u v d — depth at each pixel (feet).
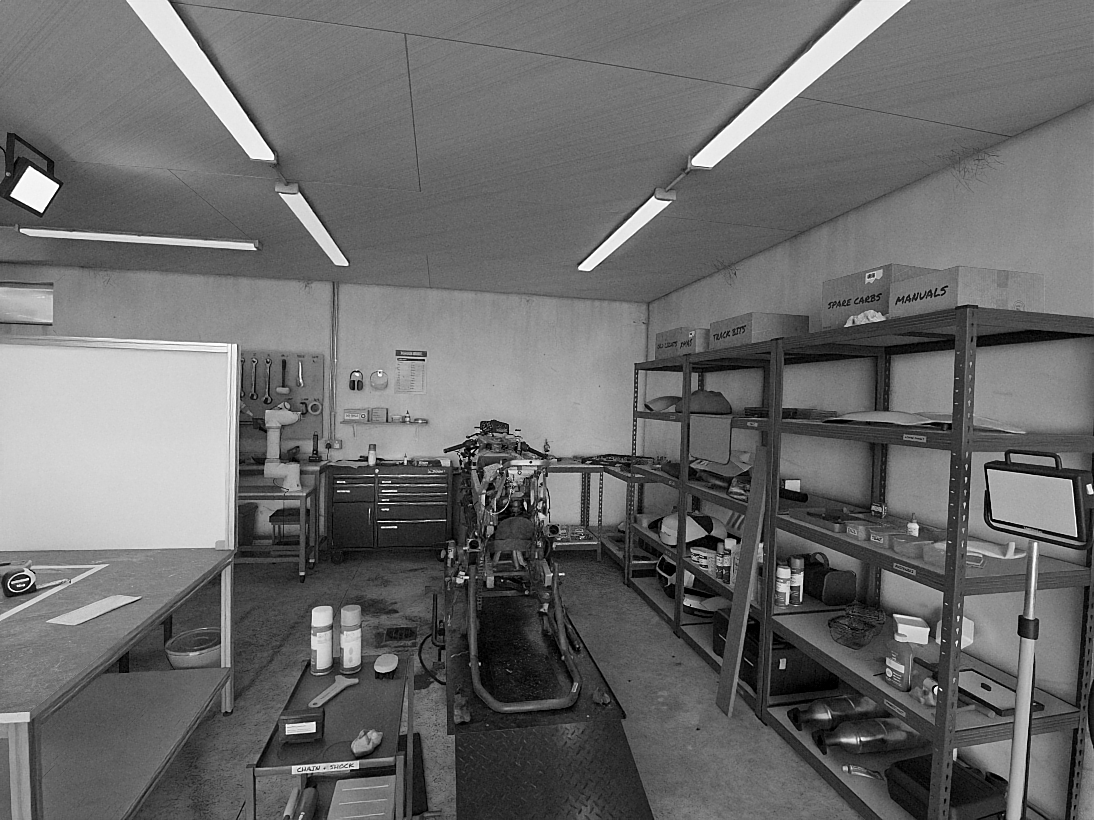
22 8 4.550
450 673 7.701
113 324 14.814
